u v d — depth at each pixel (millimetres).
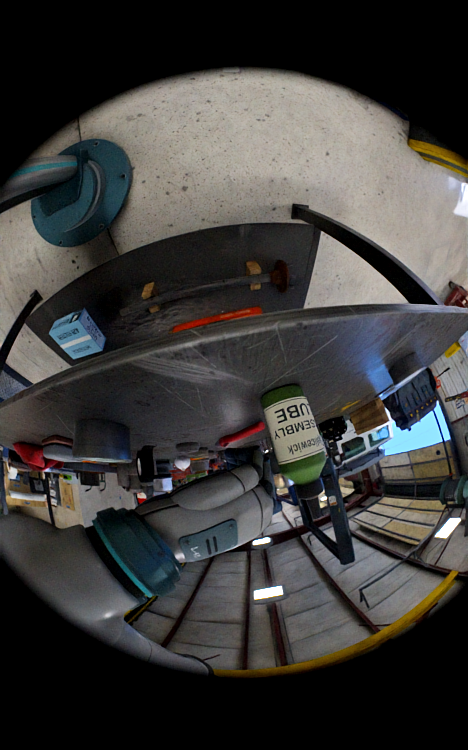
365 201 507
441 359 2613
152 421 168
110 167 192
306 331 95
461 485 1117
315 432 138
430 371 1378
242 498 100
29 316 415
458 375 2107
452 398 1483
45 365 930
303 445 128
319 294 1147
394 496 4018
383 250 320
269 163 375
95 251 514
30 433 136
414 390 1371
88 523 1375
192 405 151
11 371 689
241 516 92
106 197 304
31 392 72
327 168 373
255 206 571
